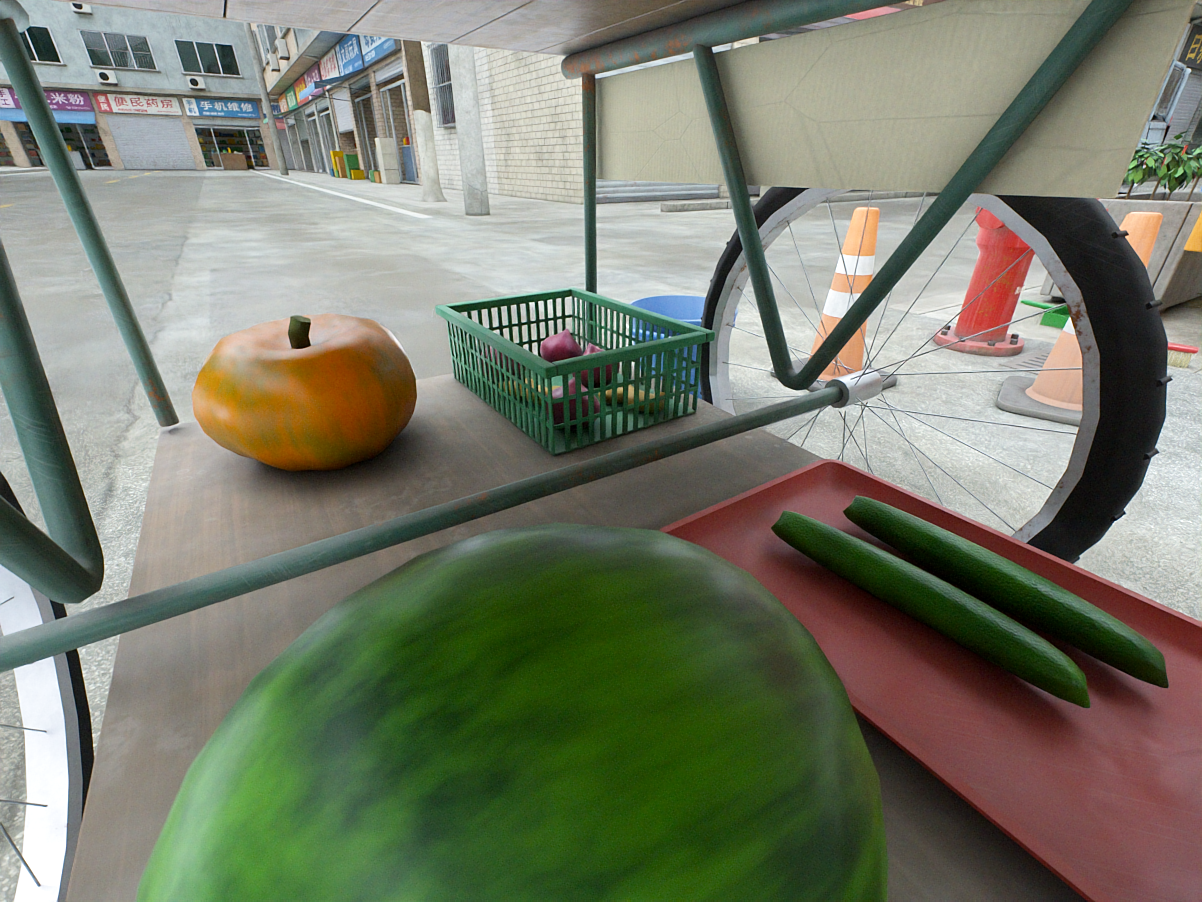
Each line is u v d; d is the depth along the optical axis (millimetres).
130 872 281
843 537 464
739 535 526
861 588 452
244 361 561
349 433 586
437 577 173
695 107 702
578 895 115
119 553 903
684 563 198
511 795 123
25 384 345
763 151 633
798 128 589
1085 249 483
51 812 481
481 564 178
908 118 496
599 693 140
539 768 126
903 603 419
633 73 784
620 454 549
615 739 134
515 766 126
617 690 142
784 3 534
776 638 185
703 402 821
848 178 556
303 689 148
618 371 865
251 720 149
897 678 381
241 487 609
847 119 542
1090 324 495
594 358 633
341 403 570
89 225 615
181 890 127
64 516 347
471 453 679
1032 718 354
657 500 583
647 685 145
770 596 219
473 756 126
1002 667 375
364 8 611
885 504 509
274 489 605
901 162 510
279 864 119
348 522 549
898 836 294
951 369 1683
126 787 319
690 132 720
